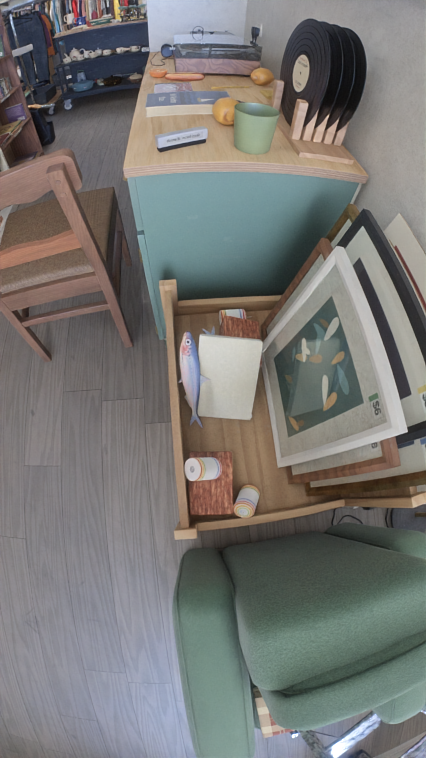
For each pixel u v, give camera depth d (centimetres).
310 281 58.0
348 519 103.4
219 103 53.6
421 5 16.2
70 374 124.7
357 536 67.2
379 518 103.0
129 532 101.0
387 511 103.2
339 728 60.3
